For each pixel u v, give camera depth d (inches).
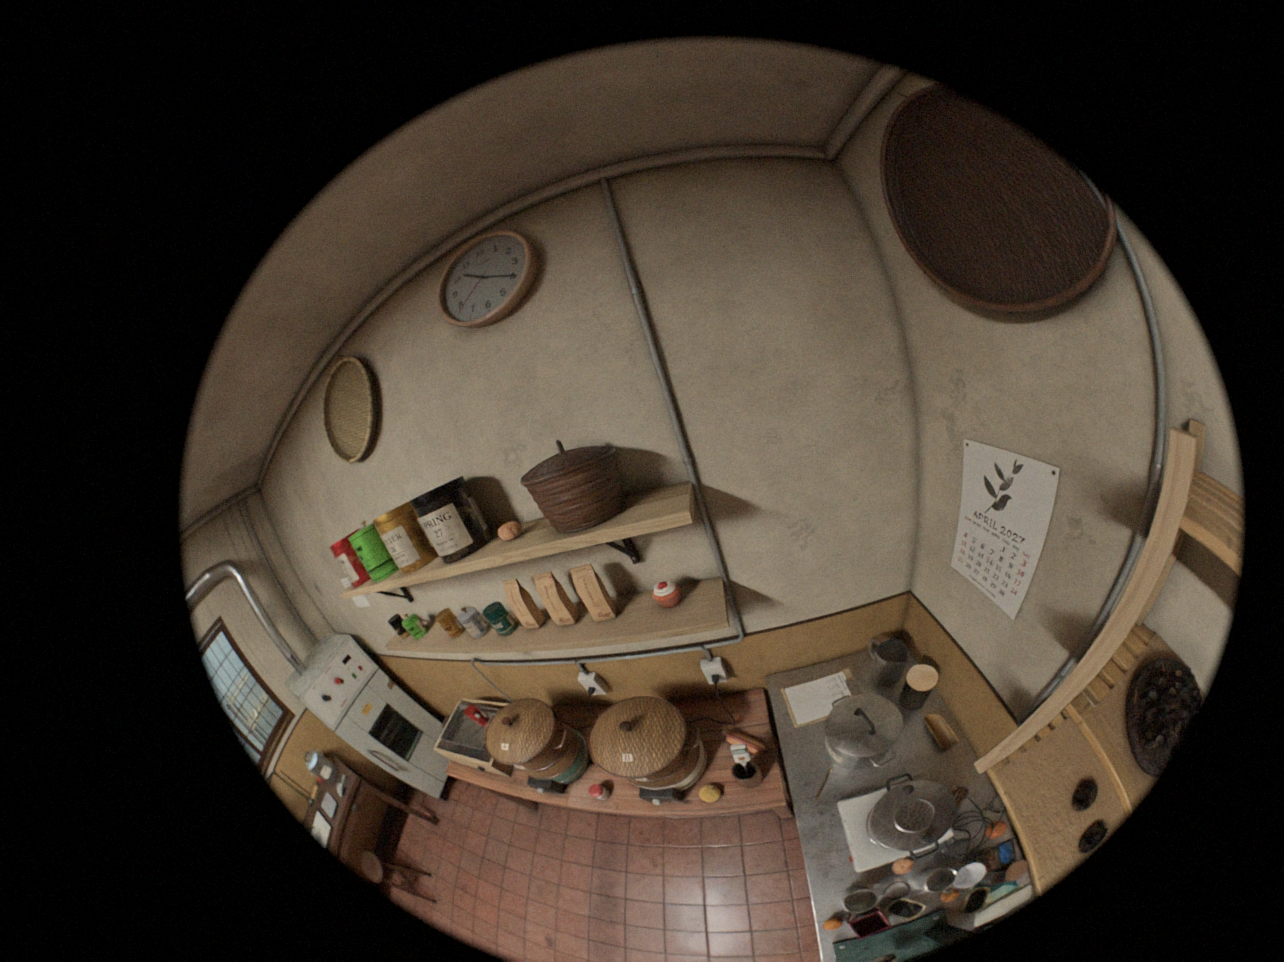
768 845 31.96
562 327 22.57
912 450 29.06
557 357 23.81
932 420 25.02
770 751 33.80
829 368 25.39
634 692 44.81
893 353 24.57
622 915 15.23
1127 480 6.57
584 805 27.52
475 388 24.11
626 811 26.81
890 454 29.22
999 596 19.86
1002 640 19.35
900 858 10.99
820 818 20.30
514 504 29.84
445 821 29.18
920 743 25.09
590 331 23.02
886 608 38.88
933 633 32.26
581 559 33.09
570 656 40.52
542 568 33.48
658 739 28.39
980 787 15.49
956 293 13.23
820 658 42.68
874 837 13.63
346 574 24.46
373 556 24.23
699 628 27.73
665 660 41.01
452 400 24.28
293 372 12.54
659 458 28.64
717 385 25.93
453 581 34.15
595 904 17.24
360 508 28.33
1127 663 4.16
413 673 46.41
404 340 20.05
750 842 33.33
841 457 29.25
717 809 26.36
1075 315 6.10
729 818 39.66
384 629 39.77
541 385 24.82
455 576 33.78
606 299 21.77
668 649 39.92
